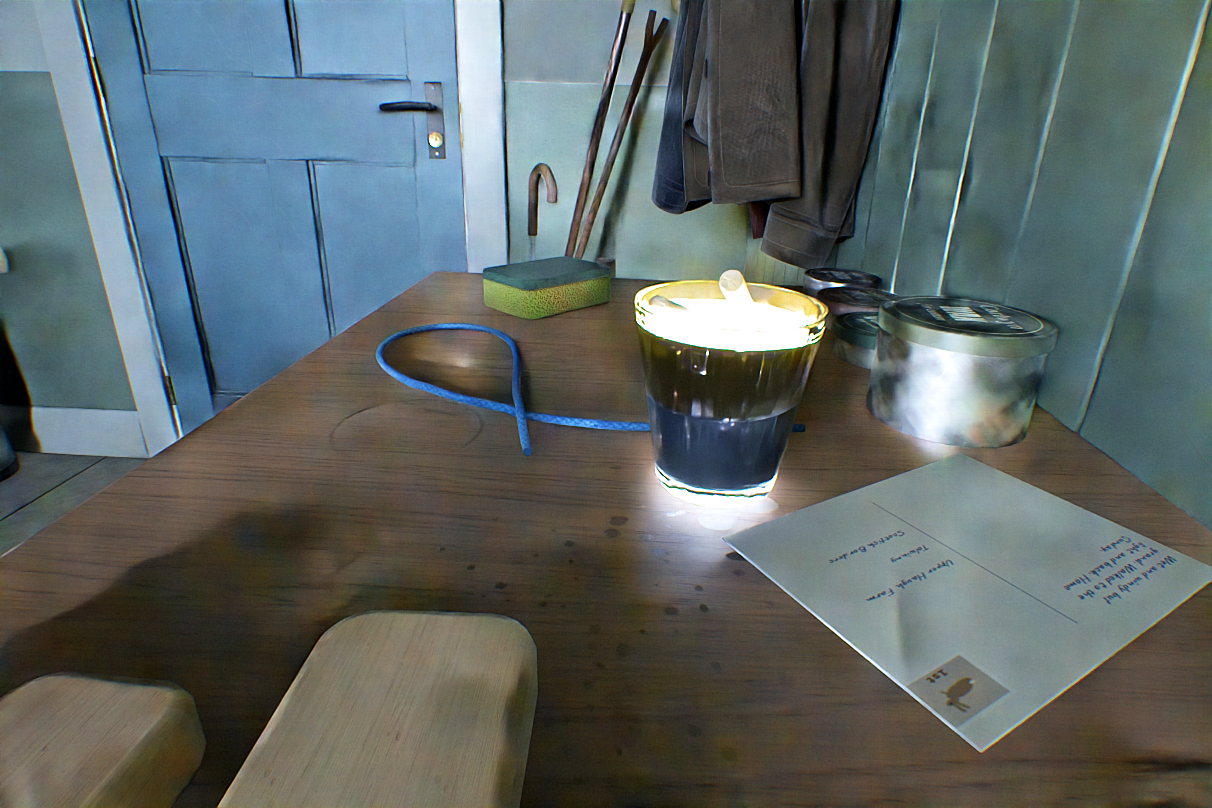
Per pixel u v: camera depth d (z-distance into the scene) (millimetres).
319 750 117
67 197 1686
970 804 151
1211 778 159
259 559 227
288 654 187
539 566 229
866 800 151
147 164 1647
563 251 1683
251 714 168
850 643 195
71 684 128
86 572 217
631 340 476
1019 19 417
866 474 299
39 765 112
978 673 185
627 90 1538
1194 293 274
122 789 111
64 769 111
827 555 236
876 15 616
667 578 226
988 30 457
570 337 478
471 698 129
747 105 626
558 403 365
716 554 239
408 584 218
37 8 1508
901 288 598
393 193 1663
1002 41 437
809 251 680
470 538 244
